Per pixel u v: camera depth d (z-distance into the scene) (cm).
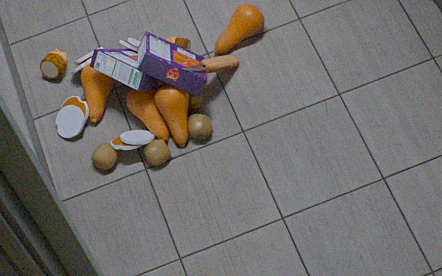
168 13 210.9
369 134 190.4
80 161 195.5
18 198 90.2
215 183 189.3
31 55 209.9
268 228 183.3
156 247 184.2
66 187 193.0
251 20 199.9
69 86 204.8
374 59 198.7
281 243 181.5
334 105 194.6
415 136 189.0
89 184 192.7
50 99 203.7
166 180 191.0
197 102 194.9
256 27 201.0
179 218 186.6
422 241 178.3
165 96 189.9
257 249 181.5
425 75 195.4
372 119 192.0
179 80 188.7
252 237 182.8
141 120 195.3
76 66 207.1
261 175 189.0
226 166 190.9
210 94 199.5
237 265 180.4
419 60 197.3
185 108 191.7
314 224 182.6
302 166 188.8
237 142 193.2
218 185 189.0
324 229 181.8
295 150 190.7
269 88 198.4
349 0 206.9
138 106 193.5
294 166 189.0
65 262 103.3
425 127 189.7
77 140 198.0
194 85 189.3
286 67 200.4
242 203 186.5
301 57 201.1
